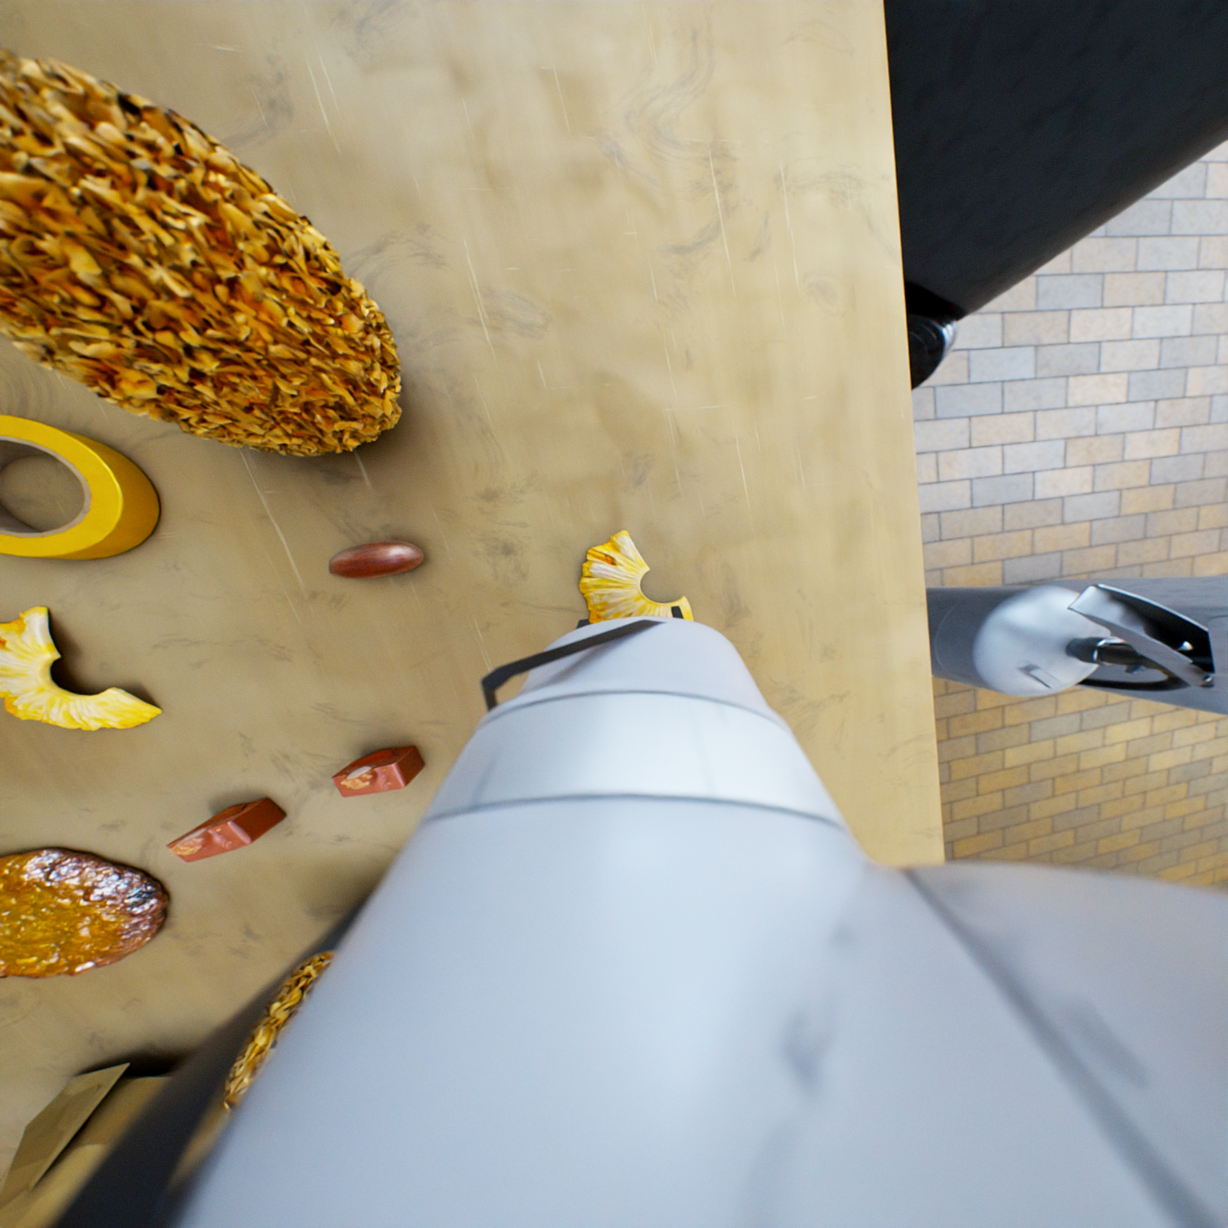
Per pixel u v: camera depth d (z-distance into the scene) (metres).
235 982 0.181
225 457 0.140
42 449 0.122
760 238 0.154
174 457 0.138
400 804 0.177
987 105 0.398
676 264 0.151
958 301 0.598
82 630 0.144
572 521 0.164
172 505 0.141
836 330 0.166
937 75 0.392
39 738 0.148
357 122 0.128
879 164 0.156
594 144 0.139
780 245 0.156
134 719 0.150
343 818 0.174
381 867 0.181
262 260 0.081
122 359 0.080
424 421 0.148
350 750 0.168
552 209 0.141
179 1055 0.184
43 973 0.156
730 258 0.154
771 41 0.142
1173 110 0.358
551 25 0.131
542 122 0.136
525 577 0.166
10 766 0.149
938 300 0.668
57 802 0.154
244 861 0.171
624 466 0.163
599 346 0.153
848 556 0.188
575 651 0.075
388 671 0.164
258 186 0.082
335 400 0.104
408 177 0.133
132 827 0.160
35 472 0.132
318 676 0.160
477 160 0.135
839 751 0.211
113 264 0.069
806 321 0.163
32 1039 0.171
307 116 0.126
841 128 0.151
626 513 0.167
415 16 0.125
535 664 0.068
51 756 0.150
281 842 0.172
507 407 0.152
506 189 0.138
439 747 0.174
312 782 0.168
